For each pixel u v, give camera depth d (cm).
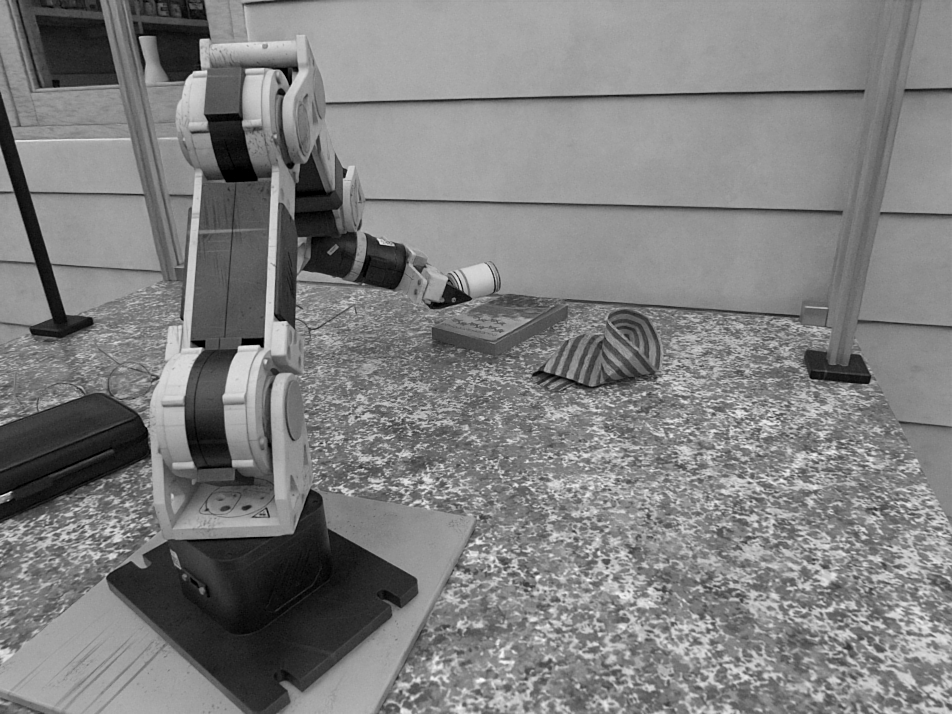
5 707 37.7
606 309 97.3
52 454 56.3
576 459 60.1
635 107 91.4
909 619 41.4
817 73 82.5
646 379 75.0
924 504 52.1
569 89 92.7
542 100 95.0
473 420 67.5
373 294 108.1
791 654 39.3
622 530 50.6
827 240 90.0
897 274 88.7
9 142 86.6
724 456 59.6
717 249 95.1
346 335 91.3
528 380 75.8
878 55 74.3
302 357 44.1
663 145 91.9
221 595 38.9
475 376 77.4
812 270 91.9
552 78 92.9
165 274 120.0
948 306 88.0
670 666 38.9
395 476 58.6
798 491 54.3
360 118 104.9
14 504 54.6
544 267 104.4
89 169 126.3
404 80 99.9
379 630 41.1
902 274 88.5
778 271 93.4
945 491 97.8
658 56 87.7
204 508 40.8
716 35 84.6
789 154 87.3
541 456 60.8
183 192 121.0
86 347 90.6
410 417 68.6
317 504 42.4
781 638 40.4
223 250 42.1
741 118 87.6
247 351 39.2
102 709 36.4
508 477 57.8
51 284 94.4
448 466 59.8
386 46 98.9
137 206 126.4
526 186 100.2
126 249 131.1
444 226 107.5
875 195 66.2
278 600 41.0
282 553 40.4
